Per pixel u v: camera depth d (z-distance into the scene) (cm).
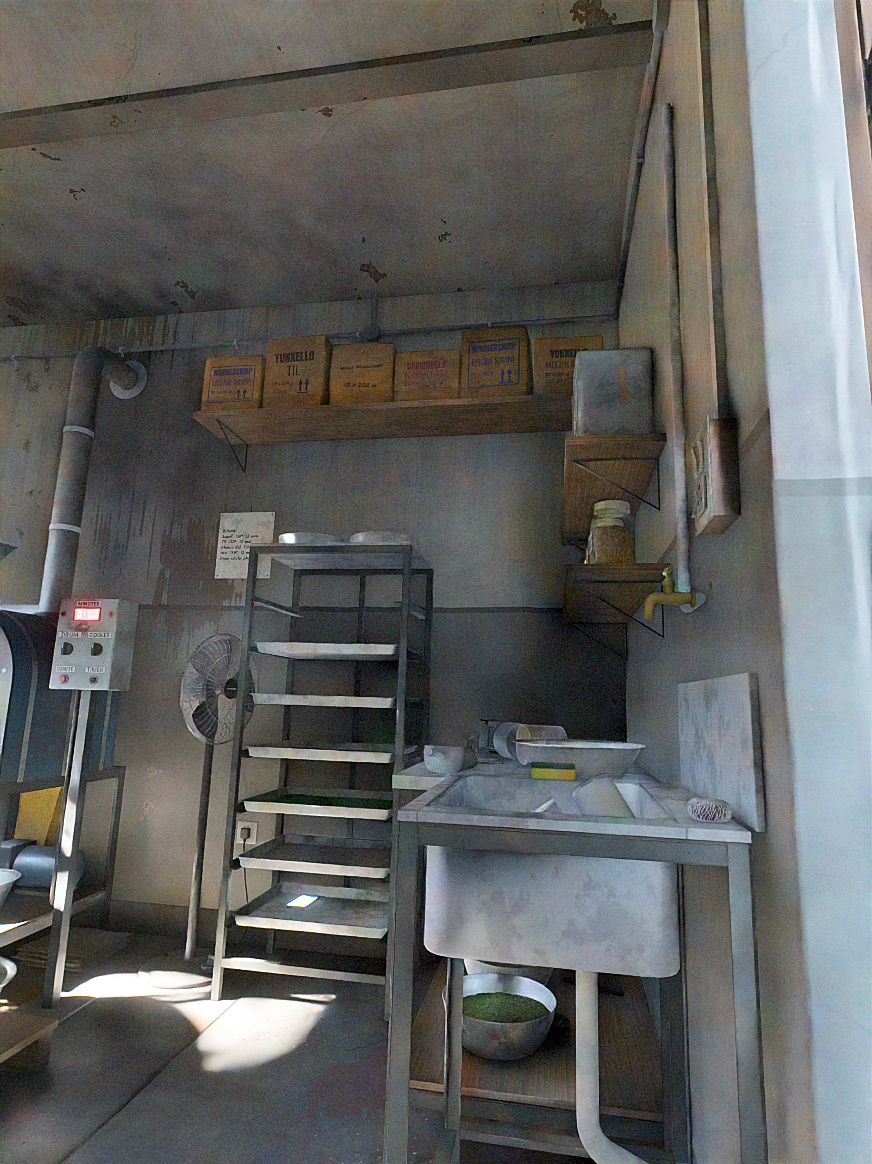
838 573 77.1
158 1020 196.3
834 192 85.7
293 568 275.9
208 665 243.8
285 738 264.3
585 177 242.0
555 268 280.7
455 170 240.8
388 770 260.5
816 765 73.8
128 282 305.1
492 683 259.8
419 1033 158.3
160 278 301.7
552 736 182.6
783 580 78.0
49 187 253.1
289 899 244.2
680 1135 121.4
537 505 270.0
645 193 195.0
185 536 295.2
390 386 260.2
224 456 299.4
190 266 294.3
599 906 88.3
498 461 276.4
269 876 260.8
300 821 262.8
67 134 215.5
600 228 263.0
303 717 270.5
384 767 261.0
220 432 285.9
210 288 304.4
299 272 292.9
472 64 187.5
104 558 300.3
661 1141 128.8
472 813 89.6
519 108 210.7
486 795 133.0
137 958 241.3
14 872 242.3
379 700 220.7
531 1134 124.9
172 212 266.4
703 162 110.6
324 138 225.2
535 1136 124.3
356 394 261.1
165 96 201.0
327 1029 193.9
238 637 281.8
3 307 324.4
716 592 109.3
